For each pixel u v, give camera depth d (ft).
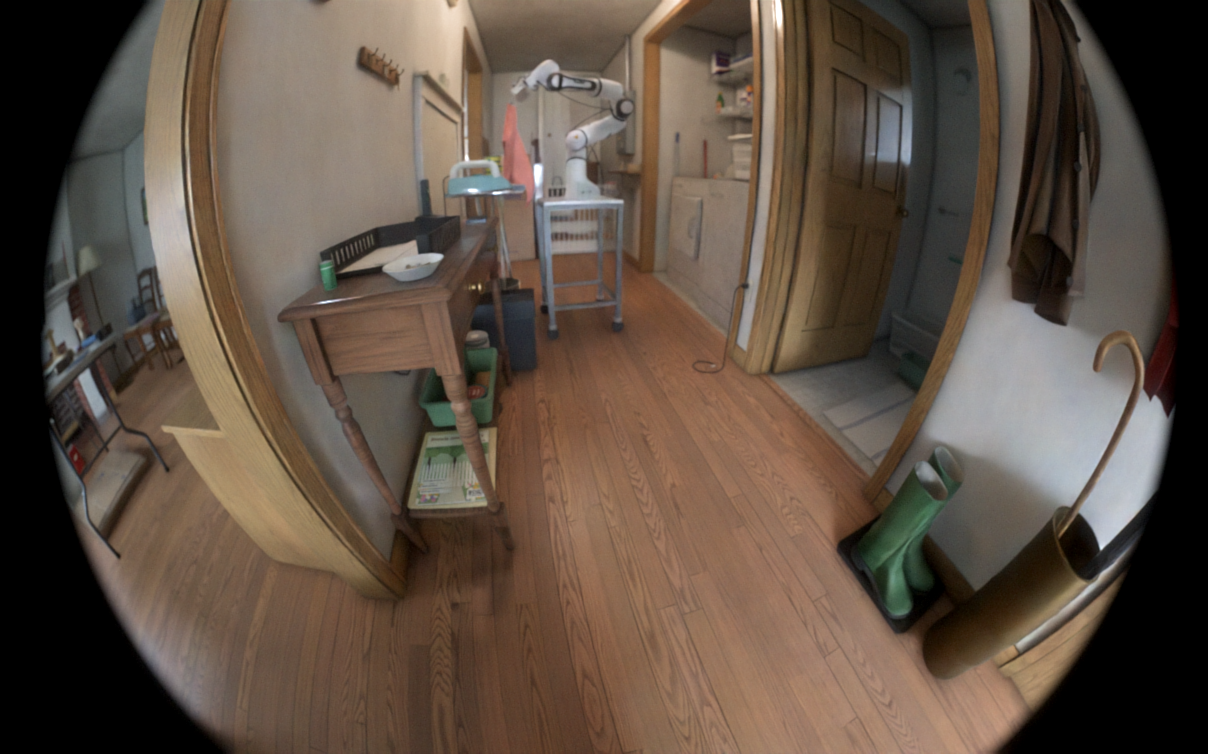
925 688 0.816
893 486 2.554
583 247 12.896
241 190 0.925
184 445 1.101
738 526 2.853
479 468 2.075
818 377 5.201
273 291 1.285
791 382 5.099
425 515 2.277
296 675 0.918
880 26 2.843
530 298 4.962
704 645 1.820
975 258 1.634
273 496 1.239
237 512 1.467
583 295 8.625
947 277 5.097
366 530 1.877
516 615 2.054
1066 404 0.822
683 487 3.357
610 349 6.103
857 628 1.624
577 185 5.737
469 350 4.069
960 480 1.650
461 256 2.018
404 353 1.645
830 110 3.488
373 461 1.912
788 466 3.507
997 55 0.773
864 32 2.911
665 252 10.437
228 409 0.966
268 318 1.239
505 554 2.581
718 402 4.699
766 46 3.462
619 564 2.555
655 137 8.731
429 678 1.402
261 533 1.618
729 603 2.135
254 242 1.092
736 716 1.230
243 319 0.991
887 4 2.998
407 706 1.126
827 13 2.769
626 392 4.939
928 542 1.936
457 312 1.853
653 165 9.093
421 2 2.738
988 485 1.454
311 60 1.192
